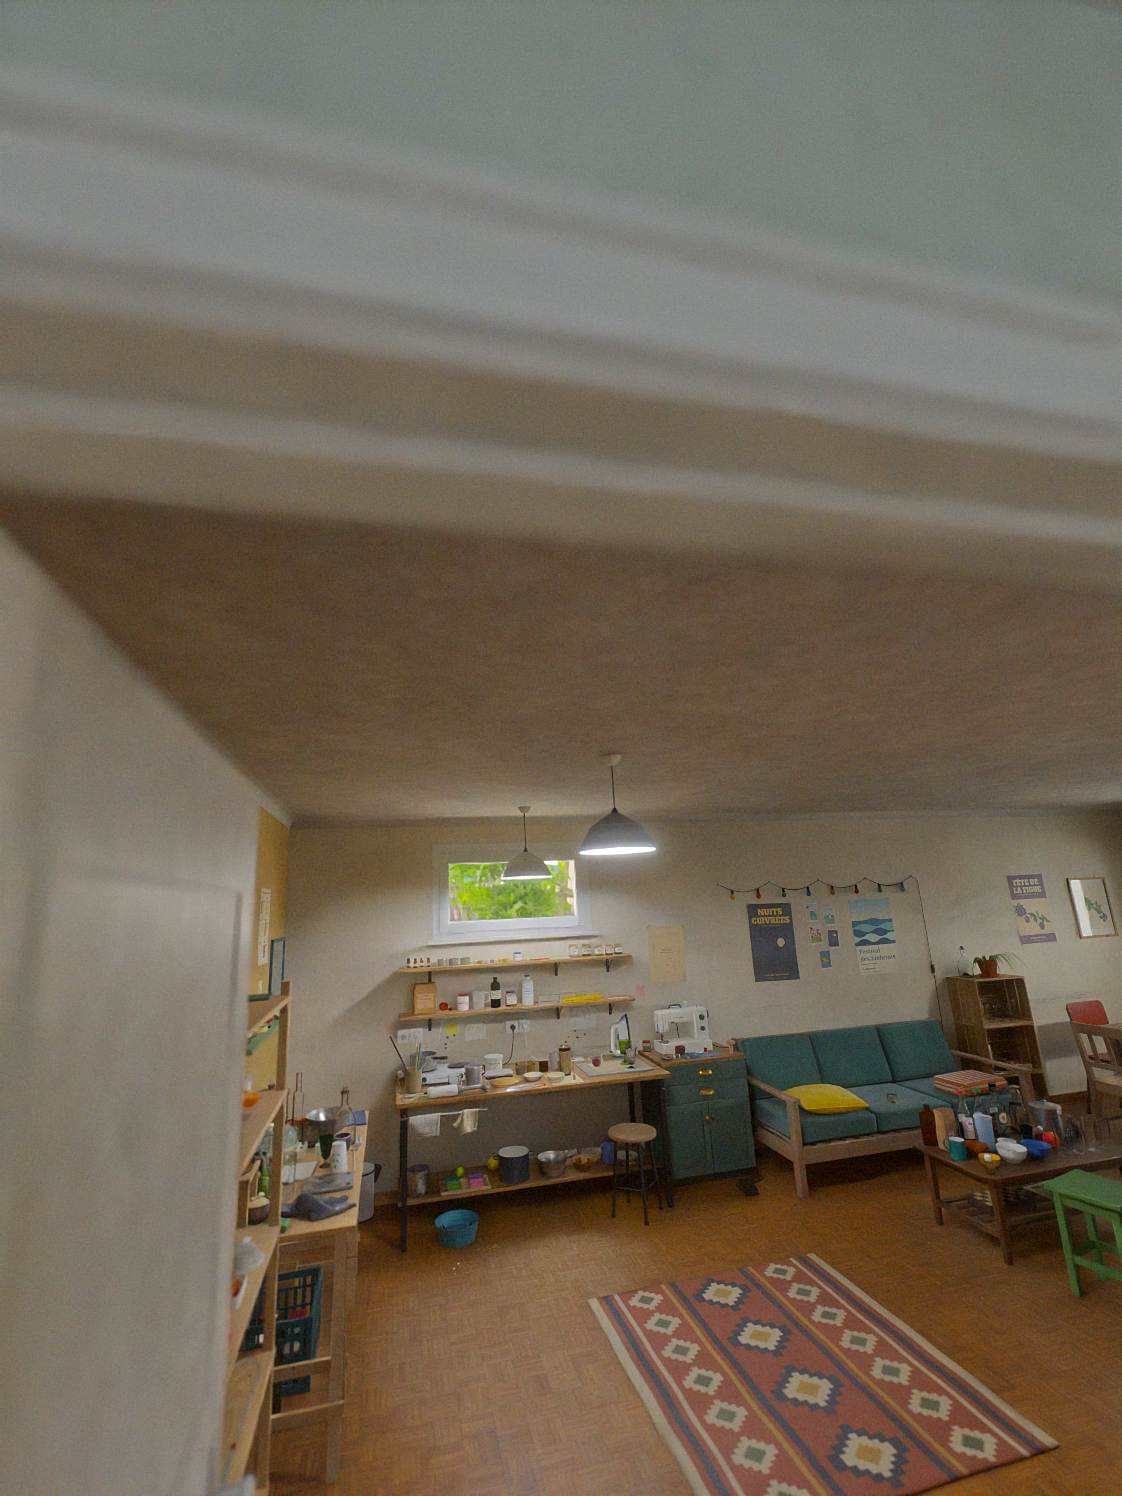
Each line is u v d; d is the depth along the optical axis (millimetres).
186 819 729
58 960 432
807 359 285
